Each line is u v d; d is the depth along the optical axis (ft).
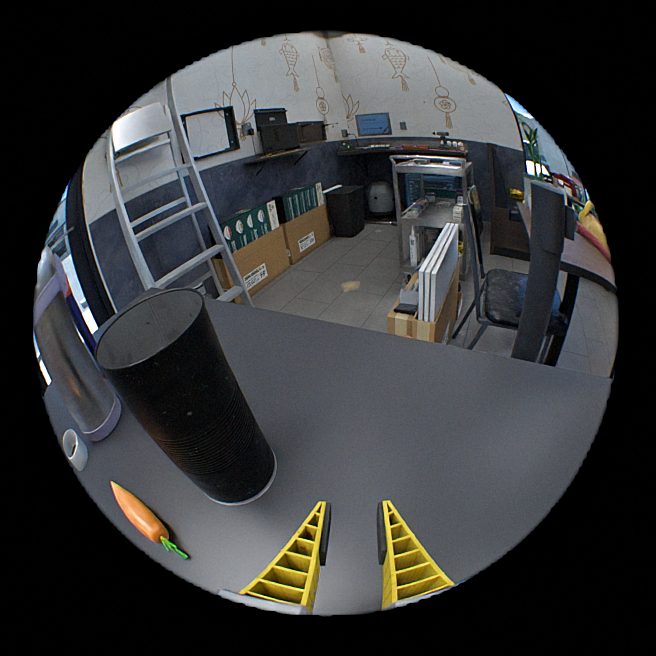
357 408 1.168
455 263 4.568
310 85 8.302
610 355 3.505
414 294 4.138
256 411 1.224
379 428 1.070
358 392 1.237
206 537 0.734
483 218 10.540
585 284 5.876
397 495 0.828
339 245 9.781
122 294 5.037
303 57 7.322
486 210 10.267
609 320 4.349
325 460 0.990
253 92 6.391
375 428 1.073
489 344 4.889
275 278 8.373
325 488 0.894
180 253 6.161
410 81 8.287
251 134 6.664
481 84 6.407
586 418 0.773
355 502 0.834
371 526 0.750
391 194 11.274
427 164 5.839
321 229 9.871
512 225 6.995
